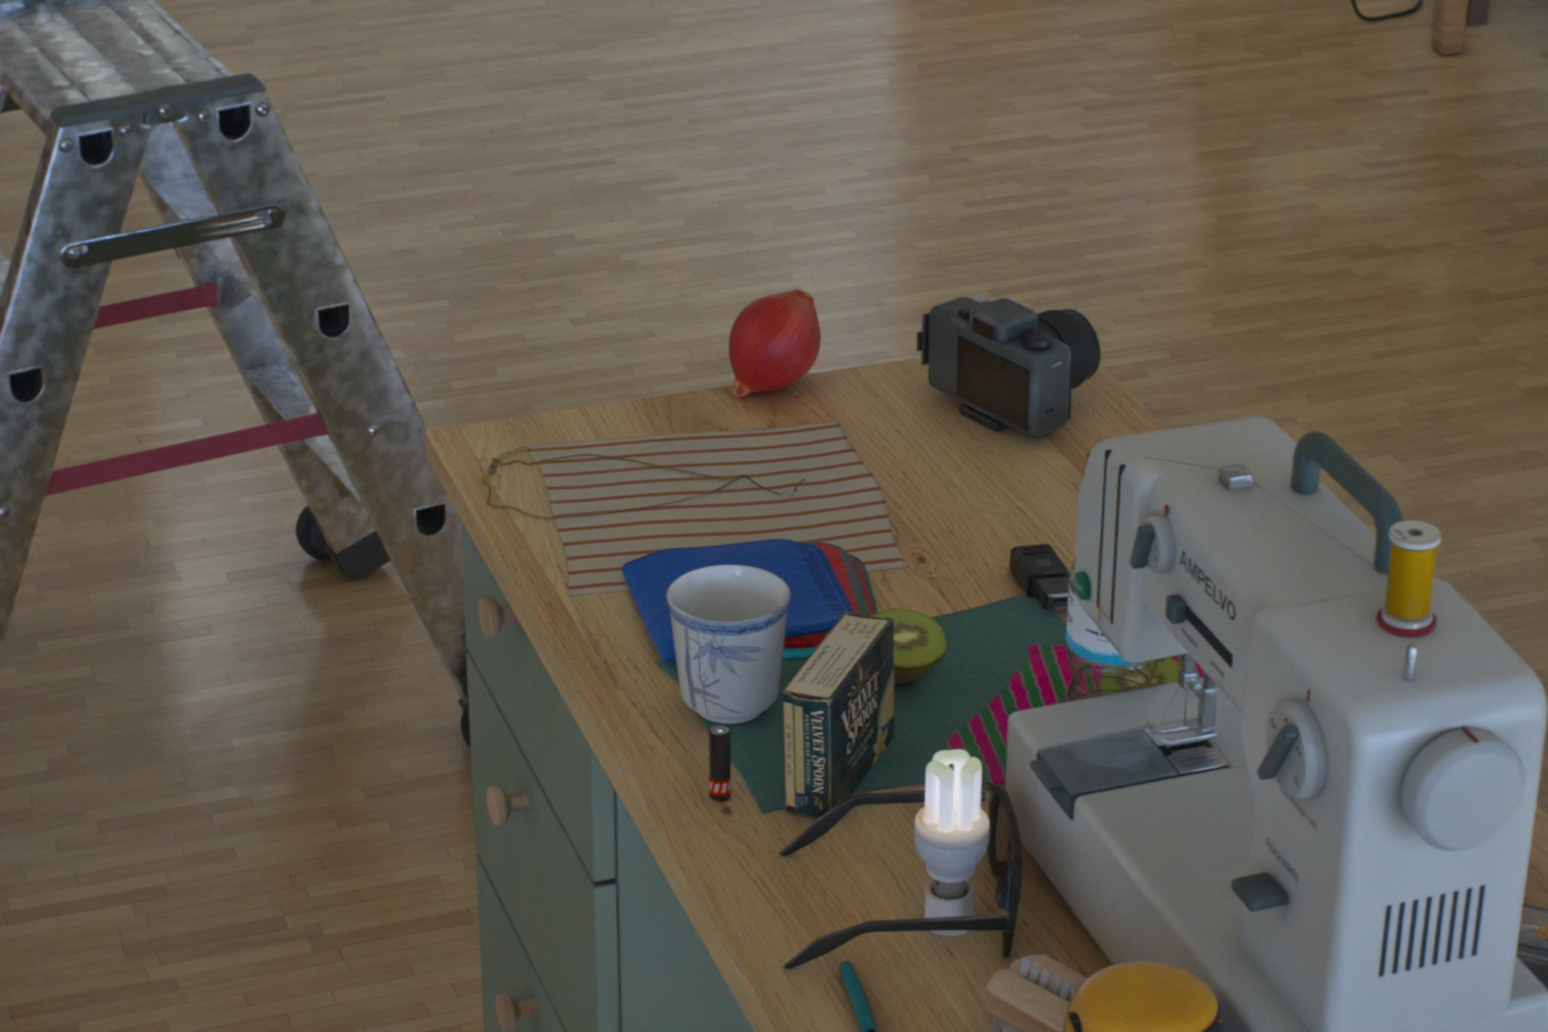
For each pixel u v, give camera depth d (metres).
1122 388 2.752
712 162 5.133
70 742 3.686
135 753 3.668
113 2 3.517
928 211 4.972
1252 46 5.586
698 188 5.045
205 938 3.367
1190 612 1.947
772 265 4.801
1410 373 4.504
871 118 5.293
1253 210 4.982
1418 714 1.768
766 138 5.219
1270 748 1.805
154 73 3.334
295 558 4.051
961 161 5.140
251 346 3.820
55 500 4.178
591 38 5.603
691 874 2.142
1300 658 1.807
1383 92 5.408
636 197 5.015
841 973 2.042
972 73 5.467
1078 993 1.858
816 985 2.039
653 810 2.206
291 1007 3.267
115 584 3.994
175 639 3.883
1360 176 5.100
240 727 3.716
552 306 4.679
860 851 2.165
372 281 4.751
